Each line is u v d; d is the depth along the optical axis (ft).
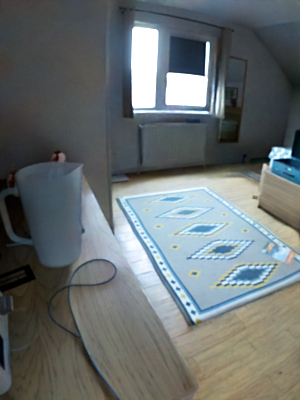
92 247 1.737
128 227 7.288
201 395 2.986
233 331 4.071
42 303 1.222
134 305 1.275
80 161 3.592
